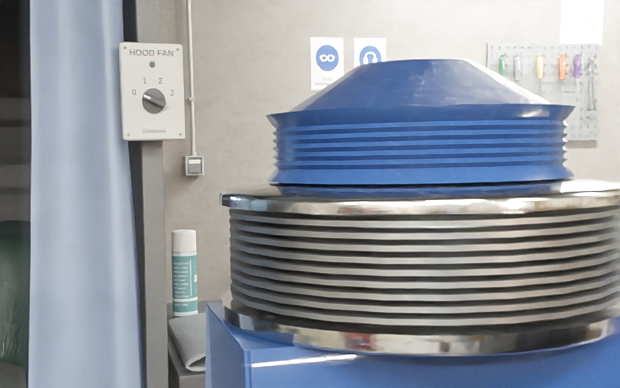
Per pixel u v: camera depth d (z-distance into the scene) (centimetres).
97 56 152.1
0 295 233.8
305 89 358.9
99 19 150.1
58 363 160.3
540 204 32.5
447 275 32.3
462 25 377.1
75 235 159.8
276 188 37.2
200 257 350.2
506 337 32.3
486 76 38.0
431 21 373.0
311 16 358.0
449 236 32.2
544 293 33.3
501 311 34.0
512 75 383.1
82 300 160.0
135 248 158.0
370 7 365.0
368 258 32.9
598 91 395.3
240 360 34.8
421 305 32.9
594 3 394.1
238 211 39.7
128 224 154.9
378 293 33.0
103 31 149.4
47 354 158.7
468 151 34.6
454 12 375.7
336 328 33.7
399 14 368.8
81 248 159.4
